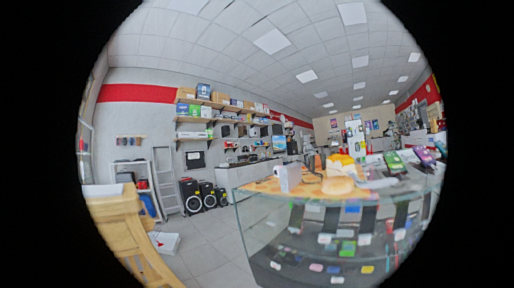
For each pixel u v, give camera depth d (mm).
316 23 1253
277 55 2289
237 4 884
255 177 2962
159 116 1855
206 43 1602
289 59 2442
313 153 6193
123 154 1183
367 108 6281
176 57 1670
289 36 1687
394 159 261
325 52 2060
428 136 737
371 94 4088
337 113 7855
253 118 4011
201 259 764
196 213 1848
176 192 1949
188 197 1815
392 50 1033
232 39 1664
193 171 2334
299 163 509
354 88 3749
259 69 2806
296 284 283
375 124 5964
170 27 885
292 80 3476
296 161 485
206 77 2740
